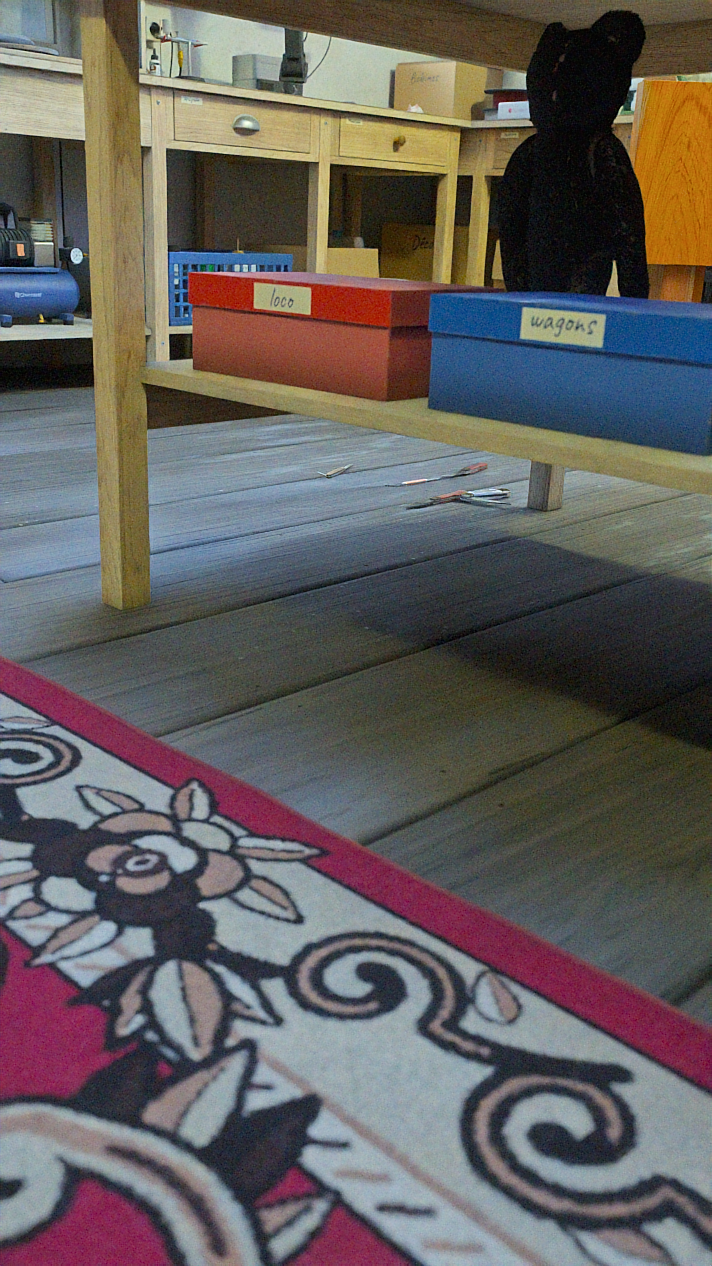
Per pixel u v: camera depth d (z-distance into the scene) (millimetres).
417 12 1647
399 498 2137
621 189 1278
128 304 1360
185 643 1368
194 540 1802
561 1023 726
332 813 986
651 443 1003
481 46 1754
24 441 2513
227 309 1328
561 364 1049
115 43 1266
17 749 1064
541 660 1359
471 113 4365
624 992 754
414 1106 654
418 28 1656
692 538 1939
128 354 1378
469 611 1522
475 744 1131
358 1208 586
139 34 3000
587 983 763
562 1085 674
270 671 1294
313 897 851
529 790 1043
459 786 1044
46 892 843
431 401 1164
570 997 750
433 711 1204
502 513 2058
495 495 2166
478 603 1557
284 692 1242
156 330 3261
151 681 1251
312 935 806
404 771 1068
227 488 2156
